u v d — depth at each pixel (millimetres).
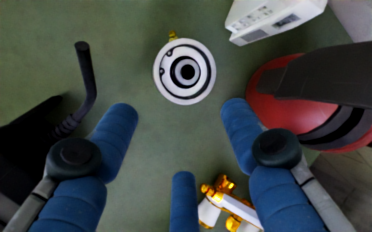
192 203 101
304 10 107
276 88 128
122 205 193
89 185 51
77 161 53
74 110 167
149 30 171
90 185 52
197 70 141
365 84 70
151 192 199
